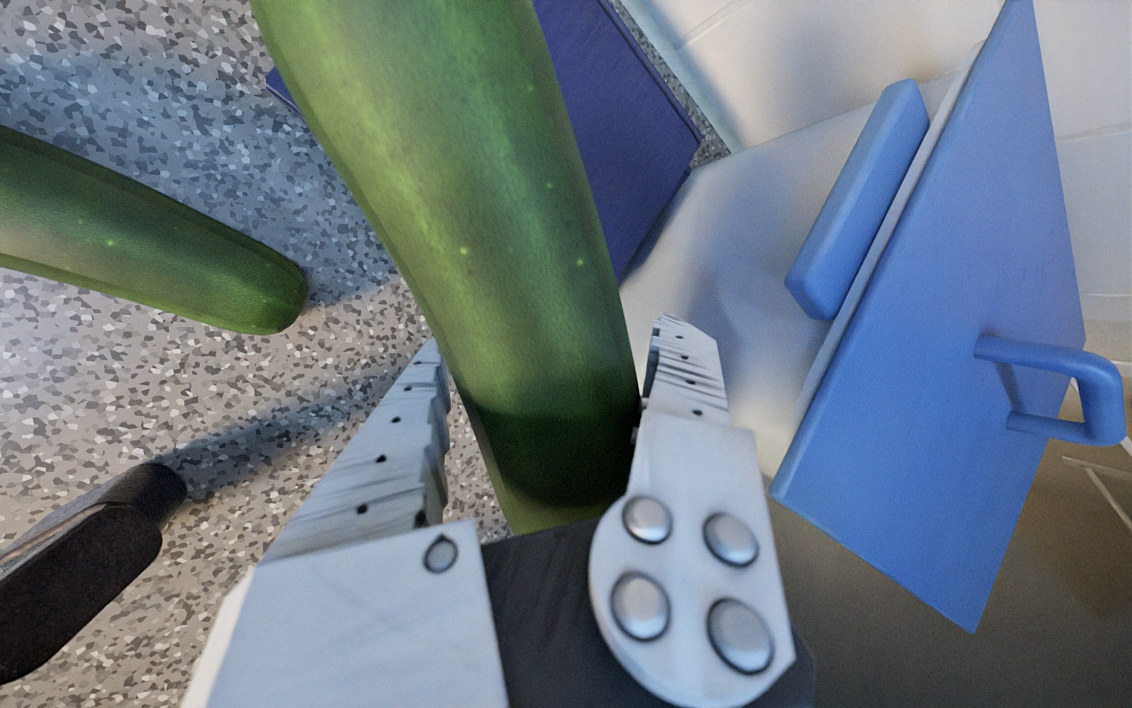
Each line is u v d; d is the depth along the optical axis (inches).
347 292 8.00
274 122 7.08
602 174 8.49
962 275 6.04
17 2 5.55
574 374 3.06
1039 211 7.31
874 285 4.98
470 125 2.03
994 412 7.73
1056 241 8.06
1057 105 7.65
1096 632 22.54
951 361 6.32
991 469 8.16
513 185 2.26
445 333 2.93
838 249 5.04
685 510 1.98
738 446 2.30
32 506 6.32
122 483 6.20
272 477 7.84
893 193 5.49
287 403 7.78
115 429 6.66
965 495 7.60
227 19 6.60
